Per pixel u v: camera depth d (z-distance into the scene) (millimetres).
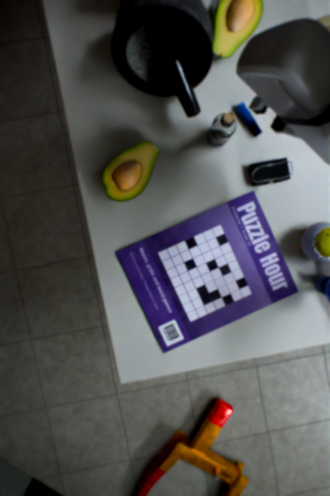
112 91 551
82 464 1338
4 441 1321
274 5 554
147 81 513
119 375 575
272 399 1357
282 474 1375
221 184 566
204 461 1281
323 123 302
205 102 558
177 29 489
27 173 1272
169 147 559
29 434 1324
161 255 562
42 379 1315
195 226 562
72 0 541
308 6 556
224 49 527
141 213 563
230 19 513
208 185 565
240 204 563
